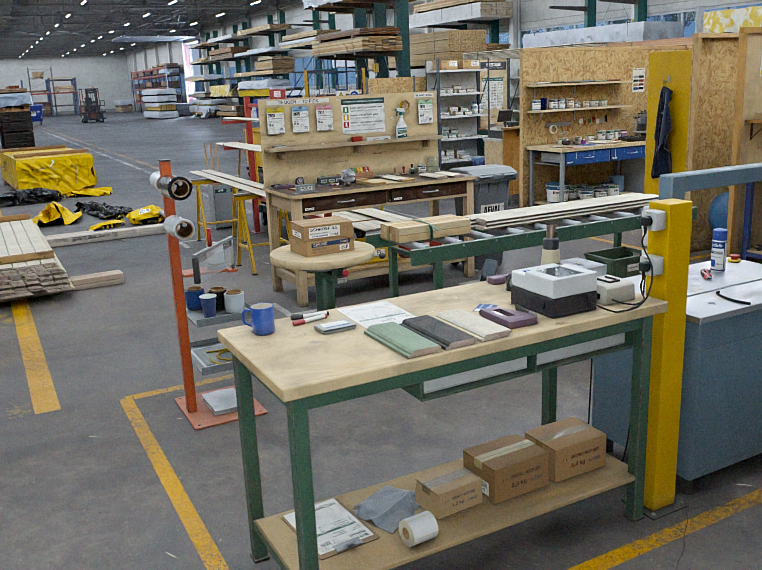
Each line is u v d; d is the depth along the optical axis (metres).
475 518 2.753
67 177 13.870
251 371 2.548
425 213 10.298
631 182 9.969
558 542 2.925
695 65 6.935
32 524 3.192
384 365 2.304
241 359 2.485
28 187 13.562
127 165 19.019
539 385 4.425
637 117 10.080
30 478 3.582
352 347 2.473
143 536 3.078
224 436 3.943
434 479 2.835
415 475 3.073
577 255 7.556
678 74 7.163
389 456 3.661
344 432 3.934
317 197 6.050
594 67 9.579
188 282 7.141
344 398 2.305
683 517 3.049
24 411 4.353
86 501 3.360
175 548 2.989
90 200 12.991
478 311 2.793
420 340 2.441
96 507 3.308
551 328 2.579
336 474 3.512
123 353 5.265
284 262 4.201
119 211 11.210
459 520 2.745
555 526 3.031
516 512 2.779
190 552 2.959
